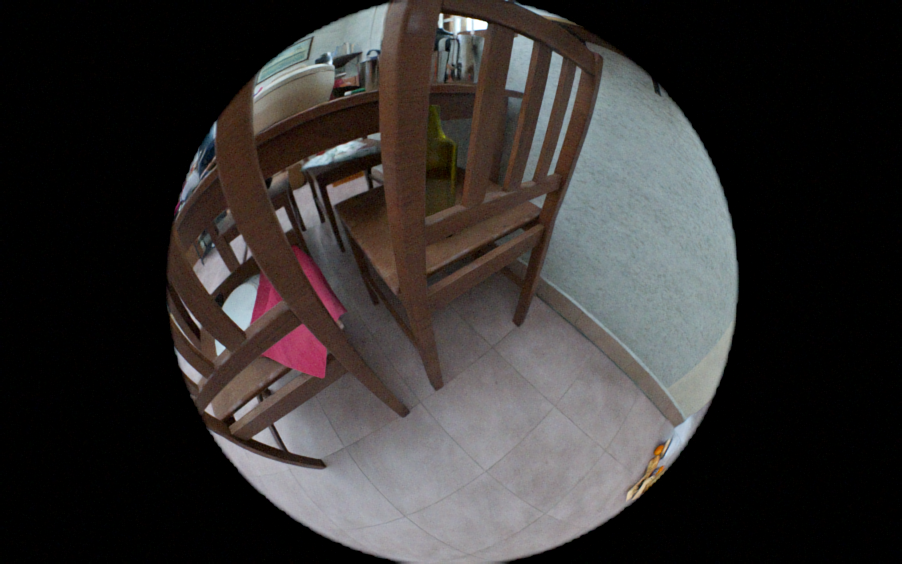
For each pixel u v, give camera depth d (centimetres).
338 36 71.6
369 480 44.9
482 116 20.1
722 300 20.3
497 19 7.7
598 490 34.7
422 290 34.7
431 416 61.9
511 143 66.2
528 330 82.4
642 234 45.5
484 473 48.9
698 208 24.0
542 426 58.3
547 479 44.6
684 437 26.8
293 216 80.1
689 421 33.1
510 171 30.9
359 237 45.9
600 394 62.9
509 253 48.6
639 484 23.5
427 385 68.8
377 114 35.9
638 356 60.0
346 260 106.0
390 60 10.1
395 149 16.6
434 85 33.8
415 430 58.5
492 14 6.8
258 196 10.0
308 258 42.5
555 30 9.3
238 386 21.5
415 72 11.4
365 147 96.1
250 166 8.1
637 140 32.2
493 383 69.3
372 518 33.1
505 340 79.8
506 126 63.3
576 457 48.4
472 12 6.4
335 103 25.3
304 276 17.9
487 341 79.6
